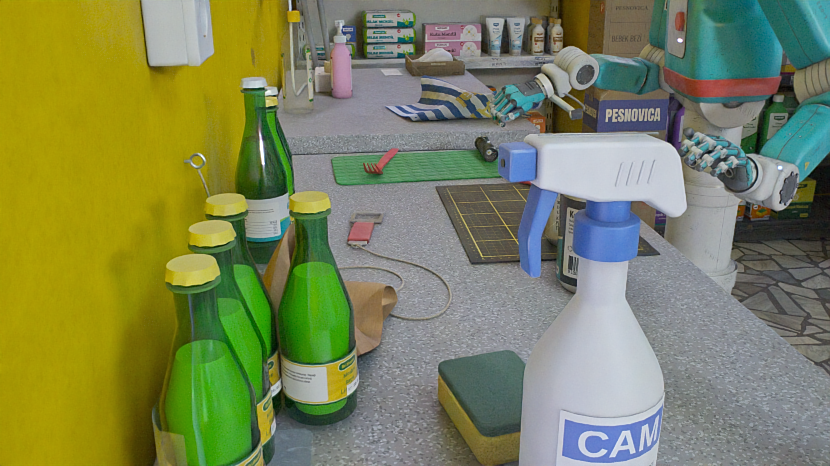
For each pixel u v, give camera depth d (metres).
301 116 1.577
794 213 3.190
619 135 0.368
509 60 2.881
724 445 0.522
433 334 0.682
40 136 0.389
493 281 0.792
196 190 0.820
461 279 0.798
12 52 0.358
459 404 0.533
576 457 0.386
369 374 0.617
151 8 0.606
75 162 0.441
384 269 0.821
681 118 3.004
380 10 2.928
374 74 2.140
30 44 0.380
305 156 1.298
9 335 0.342
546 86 1.240
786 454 0.512
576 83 1.248
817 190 3.530
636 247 0.374
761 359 0.634
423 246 0.890
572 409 0.380
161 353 0.630
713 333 0.679
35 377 0.369
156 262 0.627
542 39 2.901
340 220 0.980
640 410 0.379
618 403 0.375
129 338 0.537
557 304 0.739
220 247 0.447
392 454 0.517
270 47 1.895
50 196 0.400
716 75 1.081
